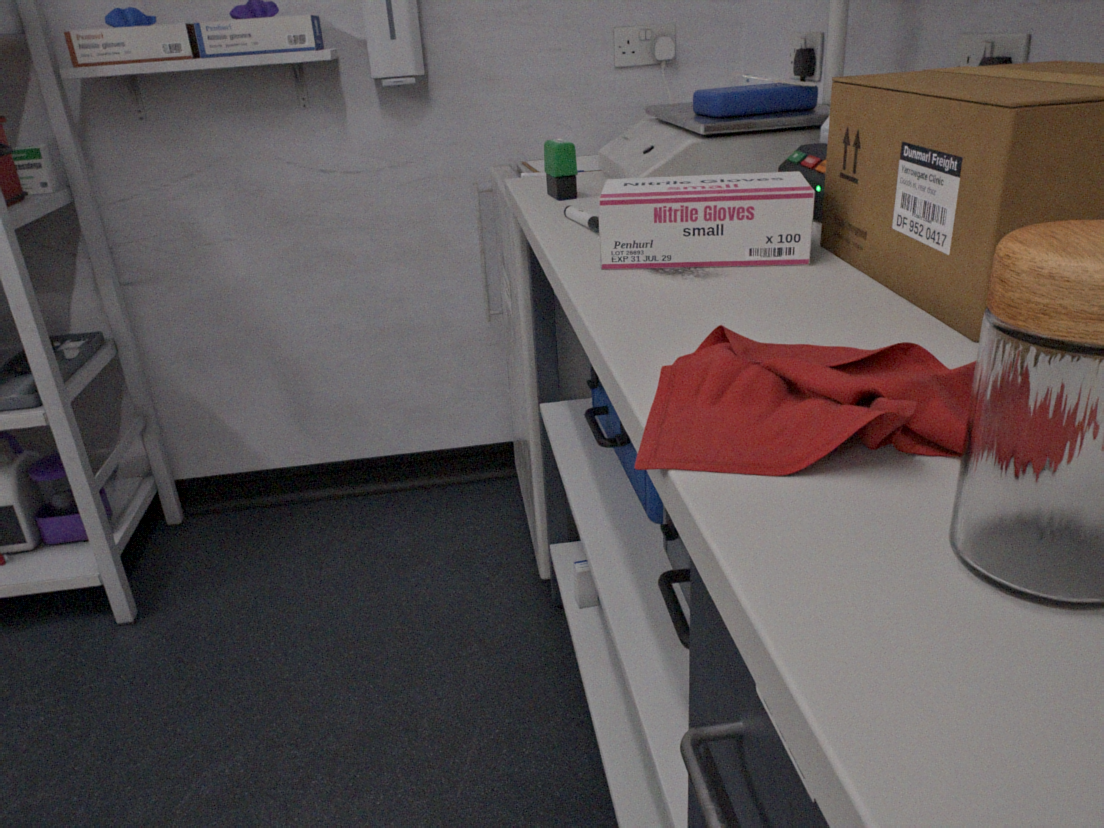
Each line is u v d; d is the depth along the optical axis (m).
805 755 0.328
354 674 1.682
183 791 1.444
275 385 2.199
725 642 0.479
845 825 0.296
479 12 1.904
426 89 1.955
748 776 0.464
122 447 1.960
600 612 1.539
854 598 0.383
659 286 0.840
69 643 1.828
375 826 1.356
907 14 1.321
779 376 0.586
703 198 0.860
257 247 2.051
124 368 2.058
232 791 1.438
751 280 0.839
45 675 1.738
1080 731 0.307
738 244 0.875
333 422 2.261
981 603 0.374
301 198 2.018
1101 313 0.310
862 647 0.354
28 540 1.888
